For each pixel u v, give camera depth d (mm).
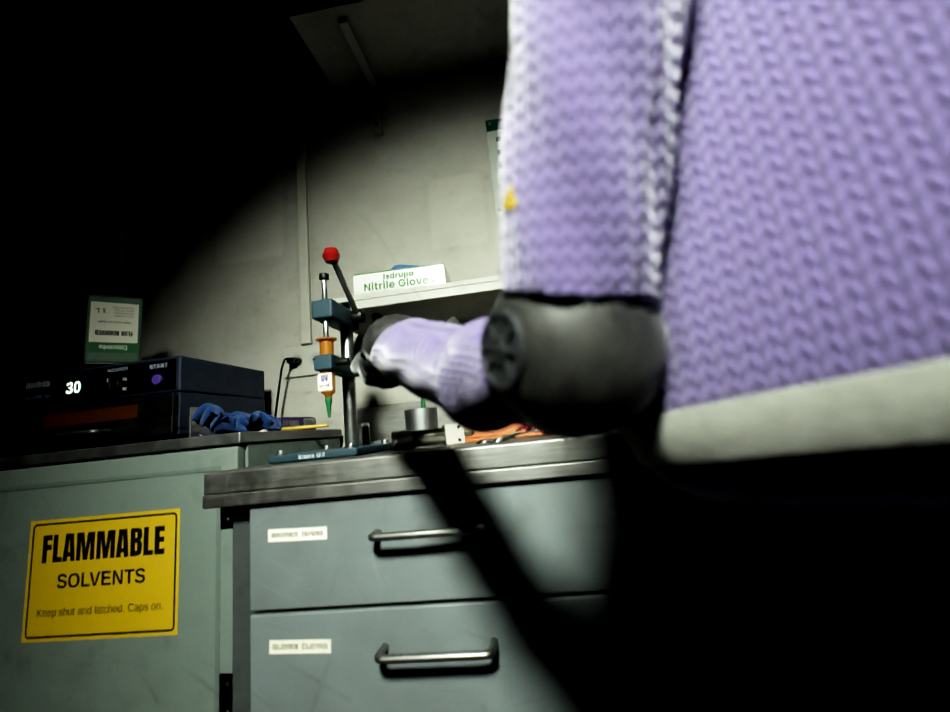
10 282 1540
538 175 207
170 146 1545
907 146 160
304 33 1265
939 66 154
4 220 1574
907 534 1055
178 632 783
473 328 282
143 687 774
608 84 193
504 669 572
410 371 368
